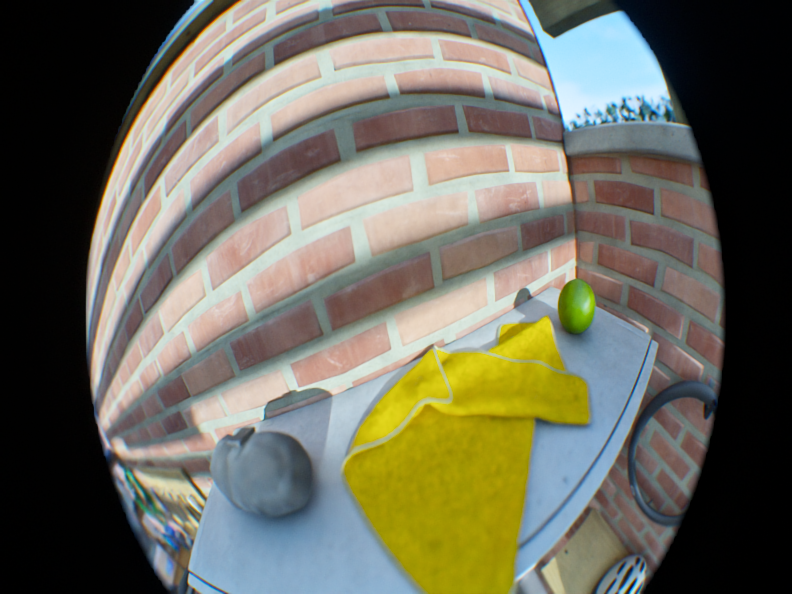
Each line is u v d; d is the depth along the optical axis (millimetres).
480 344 328
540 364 226
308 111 210
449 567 100
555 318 305
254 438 162
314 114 215
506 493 130
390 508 156
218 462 130
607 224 286
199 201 184
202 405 259
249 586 70
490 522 118
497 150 295
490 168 302
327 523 149
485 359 279
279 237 248
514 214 338
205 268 217
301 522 148
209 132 155
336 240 273
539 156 317
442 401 229
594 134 219
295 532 138
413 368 304
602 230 306
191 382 241
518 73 258
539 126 299
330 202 258
